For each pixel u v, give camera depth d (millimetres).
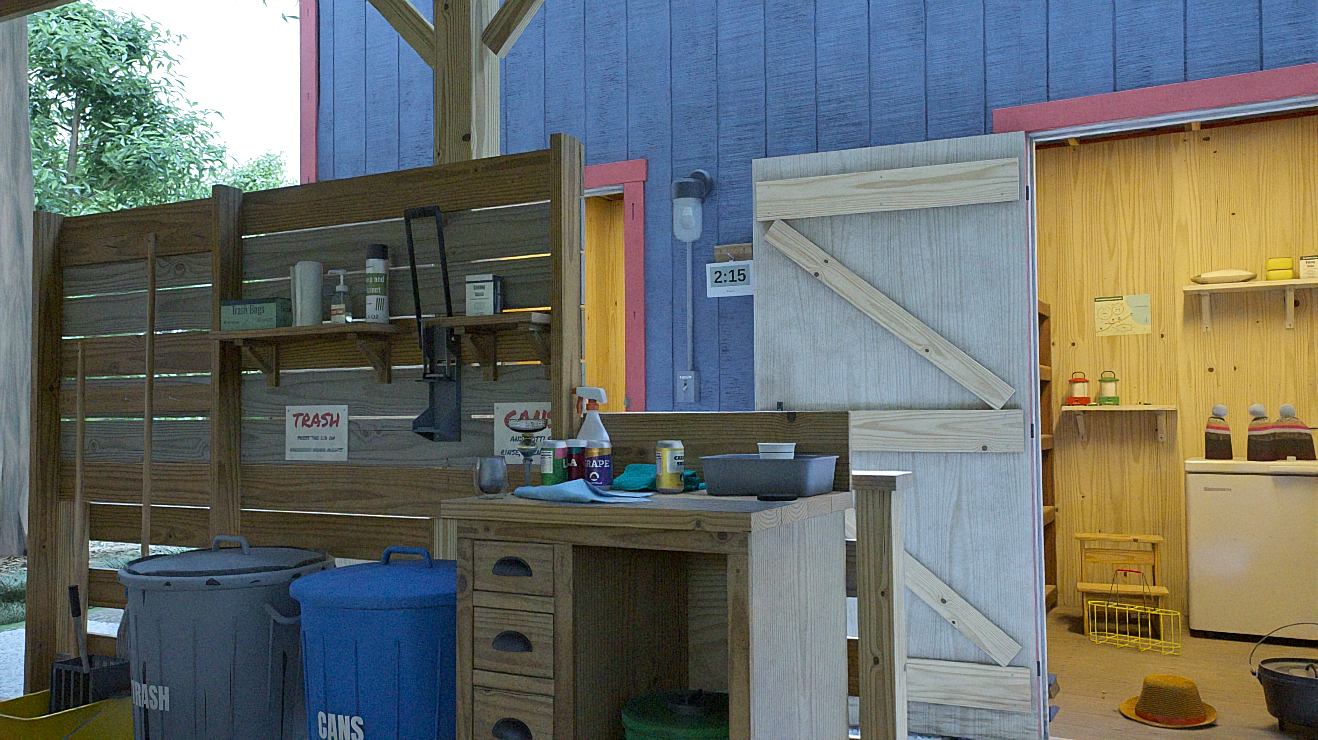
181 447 3616
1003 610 3554
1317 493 4991
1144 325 5924
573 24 4532
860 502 2549
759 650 2066
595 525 2195
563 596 2226
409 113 4946
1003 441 3553
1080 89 3568
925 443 3648
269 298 3239
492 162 3038
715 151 4196
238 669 2812
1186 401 5817
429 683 2506
